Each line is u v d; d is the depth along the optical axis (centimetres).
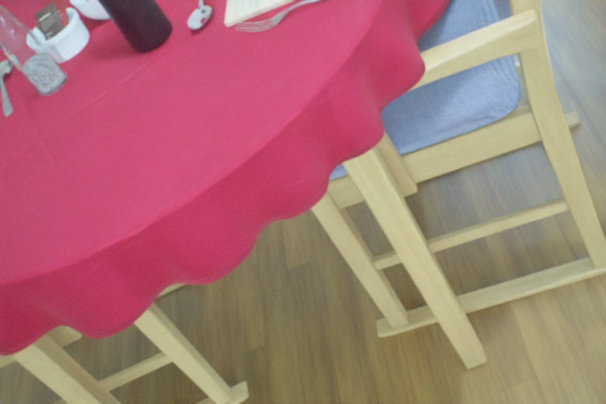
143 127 123.5
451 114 142.1
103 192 116.8
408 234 138.5
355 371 175.9
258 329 195.1
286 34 123.6
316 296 194.2
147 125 123.4
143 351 206.4
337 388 175.0
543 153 193.4
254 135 110.5
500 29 125.8
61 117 136.1
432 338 173.2
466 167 200.8
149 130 122.3
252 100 116.1
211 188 108.0
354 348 179.9
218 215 109.9
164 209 108.3
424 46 153.6
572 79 205.1
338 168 147.4
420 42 154.8
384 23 118.7
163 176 113.2
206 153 112.5
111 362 208.7
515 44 126.4
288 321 192.8
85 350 215.6
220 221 110.3
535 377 157.8
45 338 149.8
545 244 176.6
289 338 189.4
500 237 182.8
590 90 200.1
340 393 173.9
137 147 120.7
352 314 186.2
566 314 163.7
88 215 114.7
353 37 115.7
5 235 120.2
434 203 197.6
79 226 113.9
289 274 202.5
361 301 187.6
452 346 169.9
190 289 213.9
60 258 110.9
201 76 126.0
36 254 113.8
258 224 115.6
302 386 179.2
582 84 202.5
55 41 145.9
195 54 131.1
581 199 152.9
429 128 143.0
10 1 179.1
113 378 173.9
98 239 110.1
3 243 119.1
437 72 128.0
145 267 113.0
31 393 213.6
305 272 200.7
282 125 109.6
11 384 219.1
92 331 115.6
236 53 126.1
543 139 143.2
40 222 118.6
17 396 215.1
